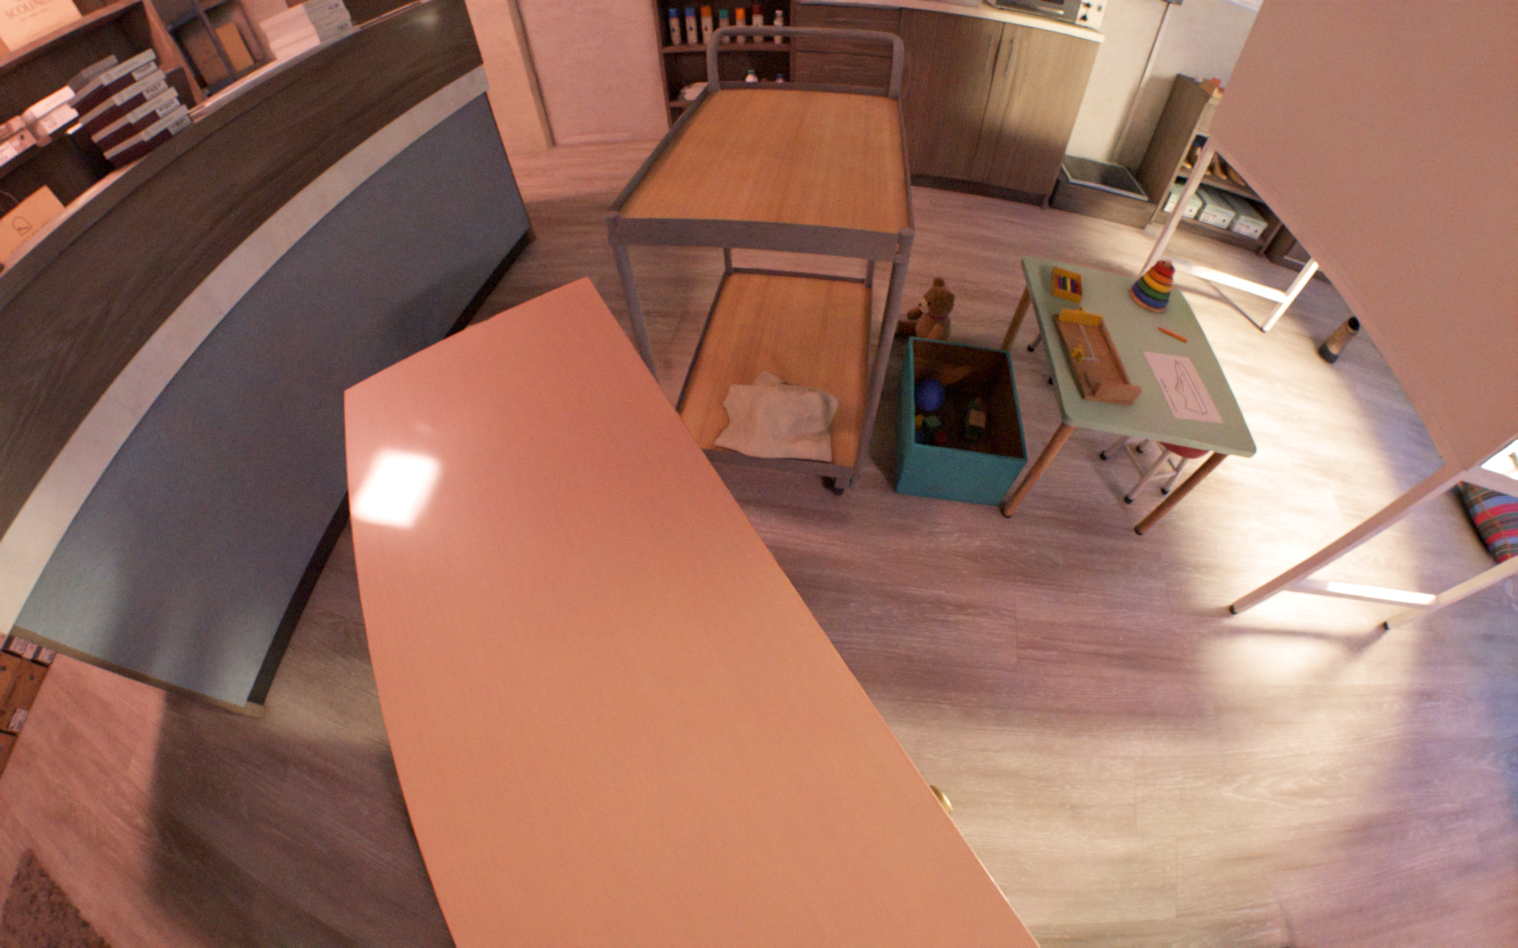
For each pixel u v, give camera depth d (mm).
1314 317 1892
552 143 2864
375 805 994
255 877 860
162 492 809
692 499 565
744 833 389
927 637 1202
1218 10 1502
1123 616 1191
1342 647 1060
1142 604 1203
